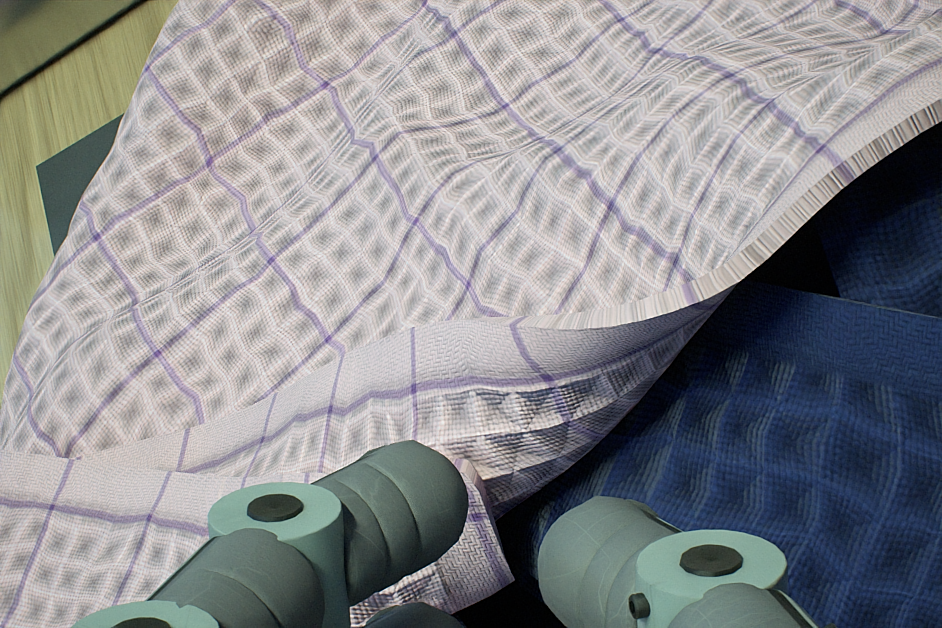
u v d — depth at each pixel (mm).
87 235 475
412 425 358
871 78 334
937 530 321
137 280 466
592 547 283
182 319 439
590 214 380
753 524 337
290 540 264
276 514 268
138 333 442
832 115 334
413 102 449
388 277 420
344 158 448
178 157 475
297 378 420
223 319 436
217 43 483
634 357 338
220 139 476
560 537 287
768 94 357
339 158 450
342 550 270
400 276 417
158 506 400
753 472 339
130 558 399
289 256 437
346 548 271
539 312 382
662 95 385
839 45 374
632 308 328
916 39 336
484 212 403
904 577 322
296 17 484
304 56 482
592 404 344
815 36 385
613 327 329
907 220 337
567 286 380
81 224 477
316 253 435
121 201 474
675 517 345
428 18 475
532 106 438
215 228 469
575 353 335
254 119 477
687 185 360
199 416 427
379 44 480
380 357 368
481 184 410
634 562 278
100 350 443
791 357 338
